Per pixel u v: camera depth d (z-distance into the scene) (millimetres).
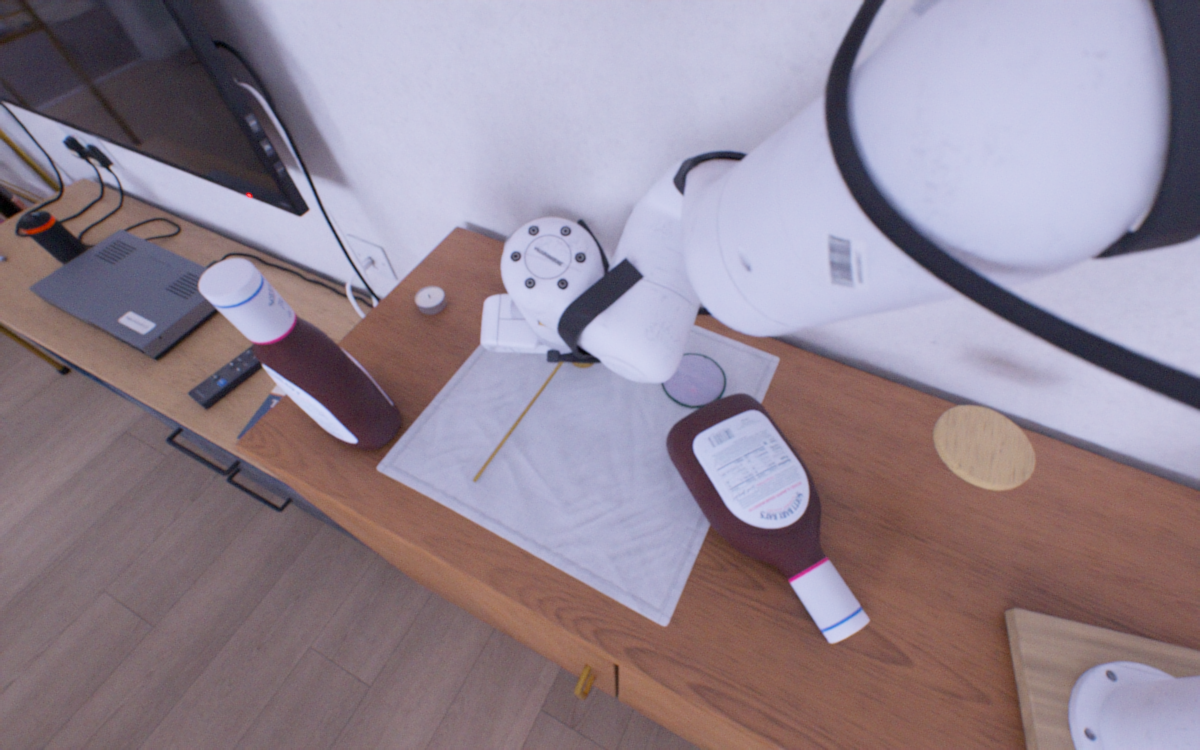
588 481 557
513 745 1095
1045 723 421
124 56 698
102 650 1197
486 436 588
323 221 1014
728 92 481
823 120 165
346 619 1234
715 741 647
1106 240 133
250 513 1381
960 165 127
